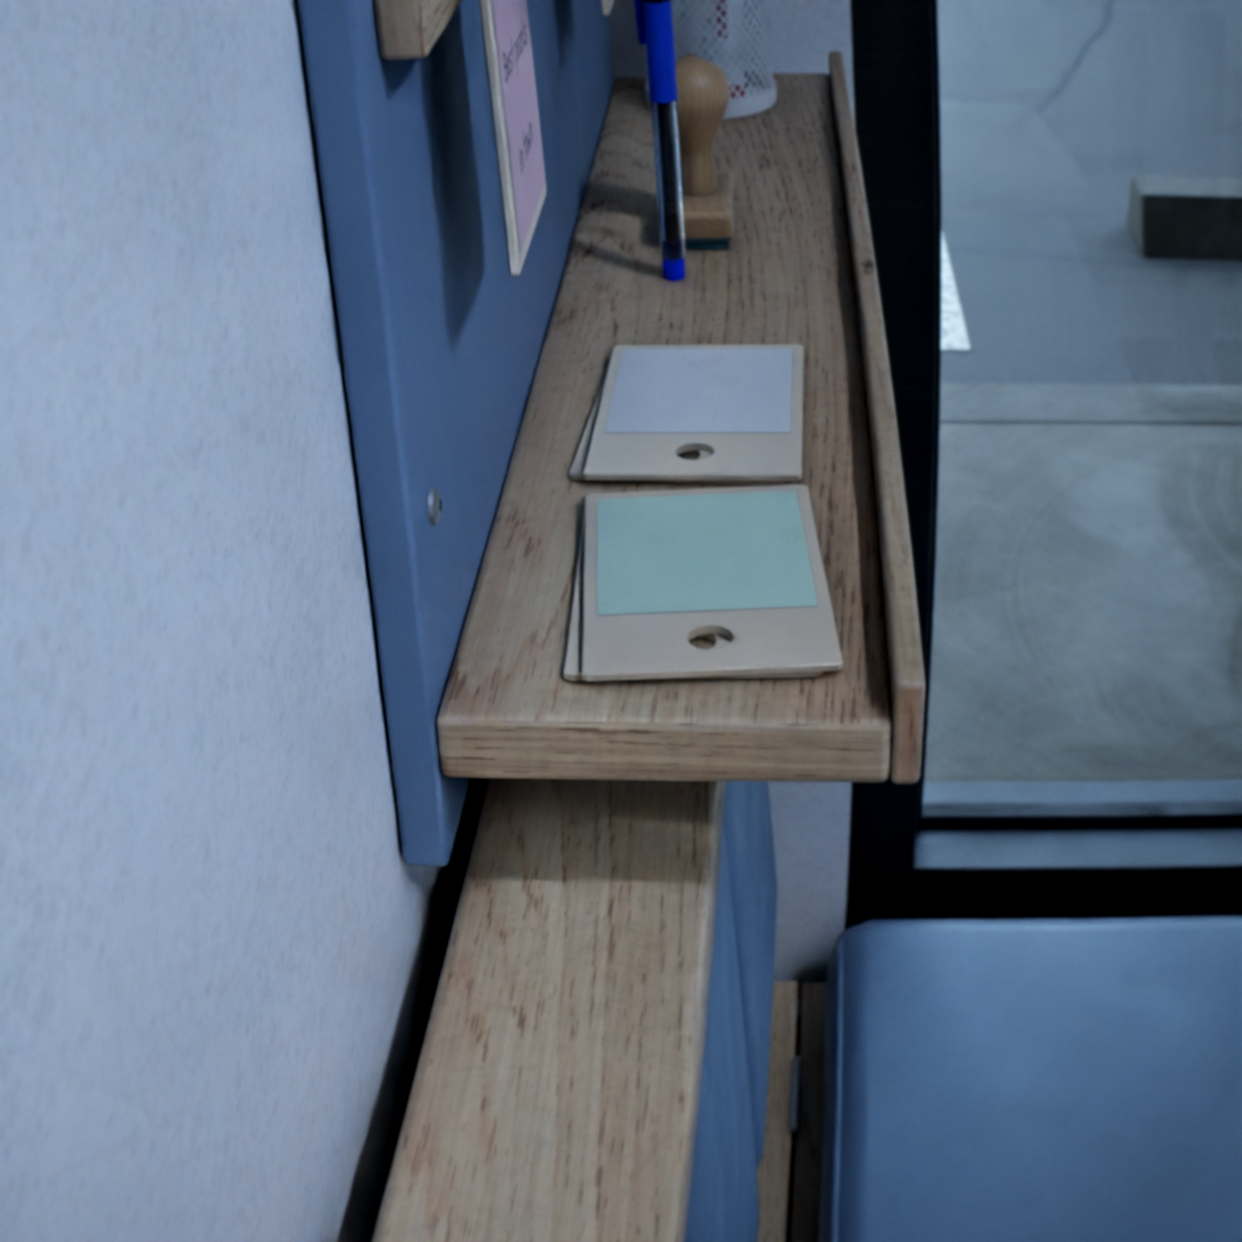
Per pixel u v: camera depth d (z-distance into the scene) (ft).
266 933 1.331
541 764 1.680
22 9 0.904
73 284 0.977
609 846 1.837
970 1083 3.719
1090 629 7.877
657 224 2.716
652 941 1.706
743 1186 3.057
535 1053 1.600
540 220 2.393
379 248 1.480
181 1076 1.145
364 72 1.423
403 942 1.792
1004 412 9.785
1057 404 9.797
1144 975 3.898
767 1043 3.699
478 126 1.934
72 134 0.972
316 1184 1.470
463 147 1.844
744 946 3.271
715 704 1.644
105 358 1.024
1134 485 8.926
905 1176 3.530
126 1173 1.047
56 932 0.953
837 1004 4.028
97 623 1.013
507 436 2.104
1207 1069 3.614
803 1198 3.821
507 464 2.103
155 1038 1.099
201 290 1.187
